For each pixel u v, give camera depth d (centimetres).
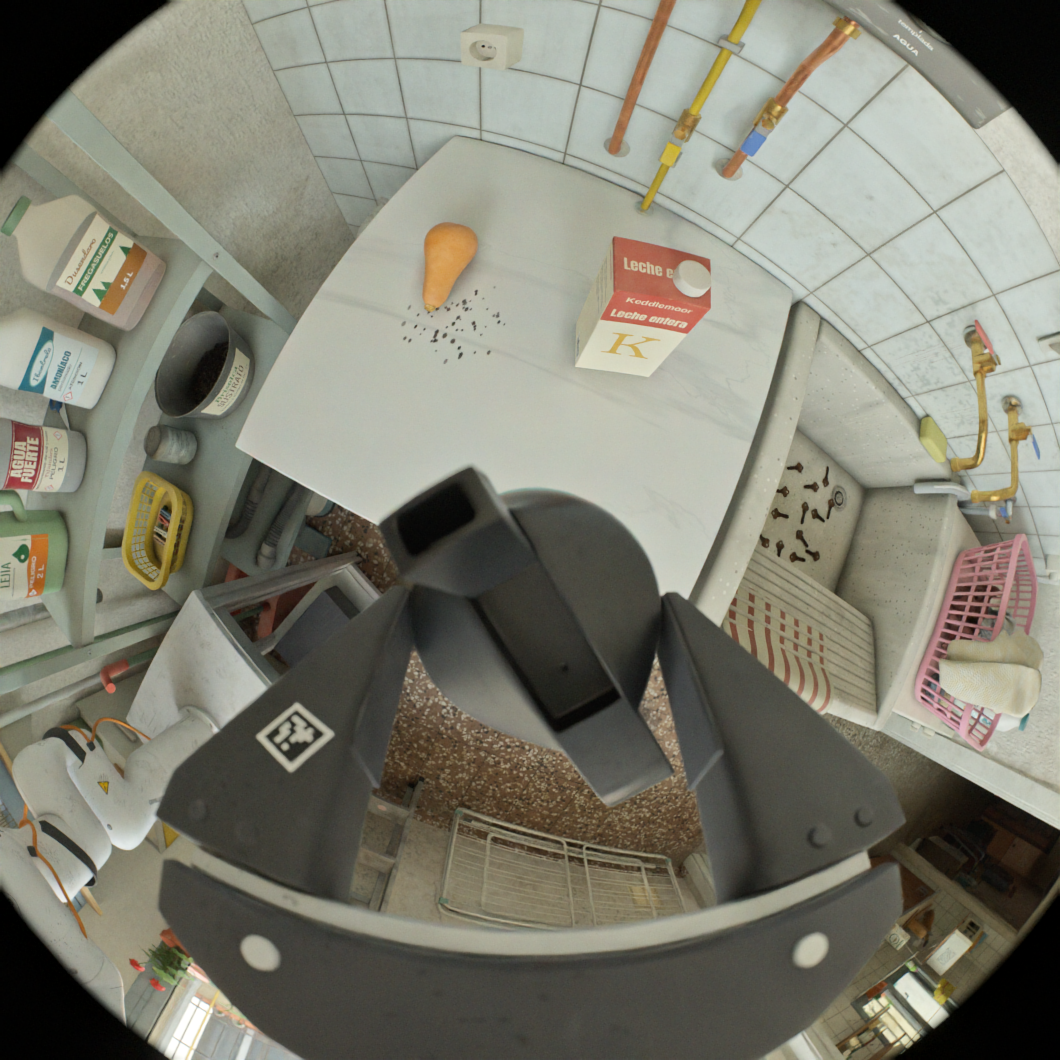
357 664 8.1
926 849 160.7
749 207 39.1
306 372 44.7
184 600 60.7
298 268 78.9
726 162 32.7
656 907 113.4
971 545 58.9
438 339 45.9
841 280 40.8
